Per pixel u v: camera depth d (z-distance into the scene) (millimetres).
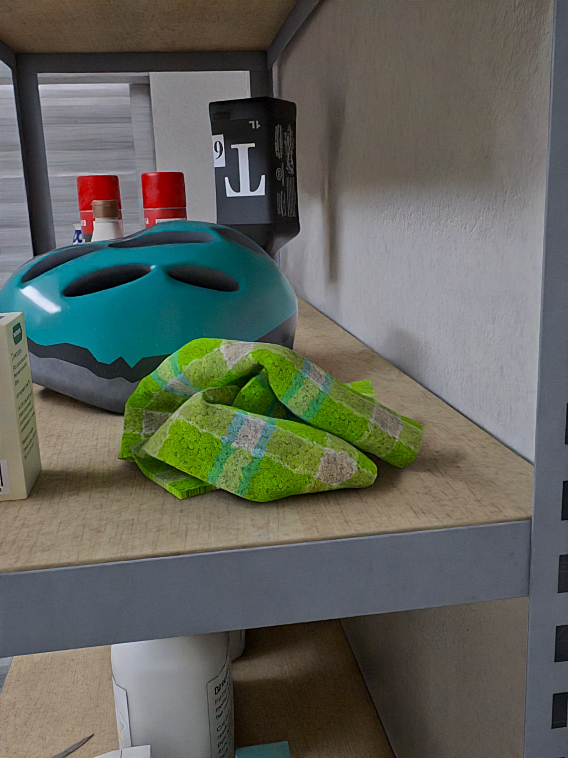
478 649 587
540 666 378
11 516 385
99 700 910
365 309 864
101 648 1016
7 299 580
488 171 506
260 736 838
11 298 577
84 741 839
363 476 392
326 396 411
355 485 398
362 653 1014
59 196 2066
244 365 412
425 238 641
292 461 381
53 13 1060
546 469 354
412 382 629
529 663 377
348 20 849
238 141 907
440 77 581
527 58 442
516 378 485
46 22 1110
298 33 1157
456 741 655
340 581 354
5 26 1126
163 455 378
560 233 329
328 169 1010
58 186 2058
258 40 1286
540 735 388
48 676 960
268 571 347
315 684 924
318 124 1055
